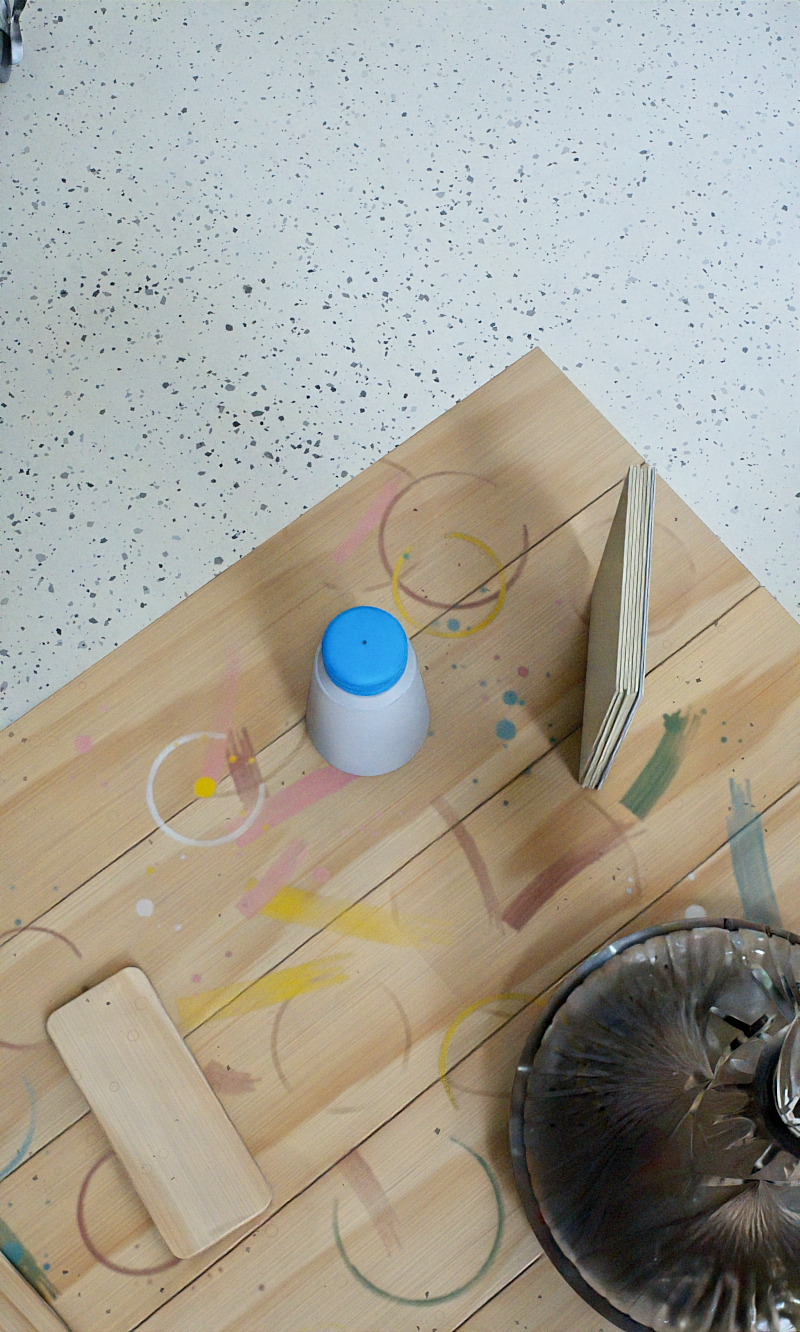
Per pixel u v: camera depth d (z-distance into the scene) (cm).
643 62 190.5
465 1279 76.3
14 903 82.1
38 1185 77.7
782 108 188.4
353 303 180.3
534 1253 76.6
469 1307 75.9
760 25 192.2
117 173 185.8
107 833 83.2
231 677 85.9
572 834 83.1
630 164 186.0
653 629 86.6
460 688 85.6
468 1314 75.8
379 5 193.3
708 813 83.4
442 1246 76.7
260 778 84.1
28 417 175.9
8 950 81.3
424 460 89.9
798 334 178.9
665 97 189.0
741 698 85.4
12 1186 77.7
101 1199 77.5
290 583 87.6
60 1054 78.8
